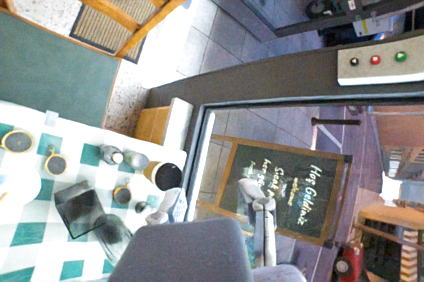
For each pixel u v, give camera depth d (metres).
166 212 0.111
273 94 0.618
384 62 0.373
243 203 0.124
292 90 0.574
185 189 0.824
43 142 0.332
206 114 0.865
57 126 0.350
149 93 1.272
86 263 0.387
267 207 0.098
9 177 0.273
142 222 0.492
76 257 0.372
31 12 0.785
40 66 0.517
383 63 0.374
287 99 0.592
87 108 0.635
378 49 0.386
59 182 0.354
